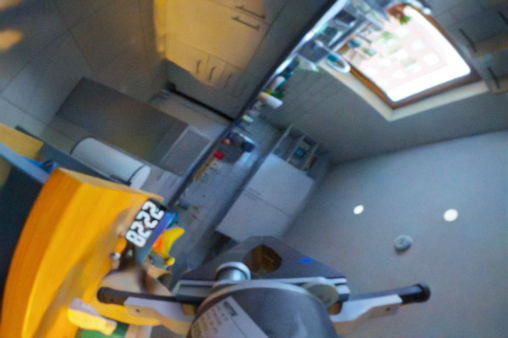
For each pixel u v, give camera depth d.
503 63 0.328
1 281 0.167
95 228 0.260
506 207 0.632
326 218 2.342
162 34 1.045
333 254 1.885
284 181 2.490
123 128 0.949
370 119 1.671
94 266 0.378
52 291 0.198
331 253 1.918
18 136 0.514
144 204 0.517
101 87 0.863
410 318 0.883
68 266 0.223
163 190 1.939
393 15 0.570
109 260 0.523
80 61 0.700
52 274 0.180
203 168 2.221
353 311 0.077
